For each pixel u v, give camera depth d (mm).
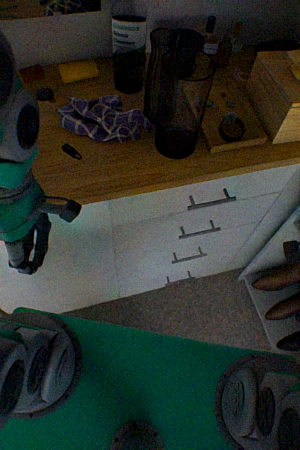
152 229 929
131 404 543
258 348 1440
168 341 600
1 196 352
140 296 1514
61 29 807
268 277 1446
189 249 1152
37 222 465
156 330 1445
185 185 773
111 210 777
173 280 1430
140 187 695
